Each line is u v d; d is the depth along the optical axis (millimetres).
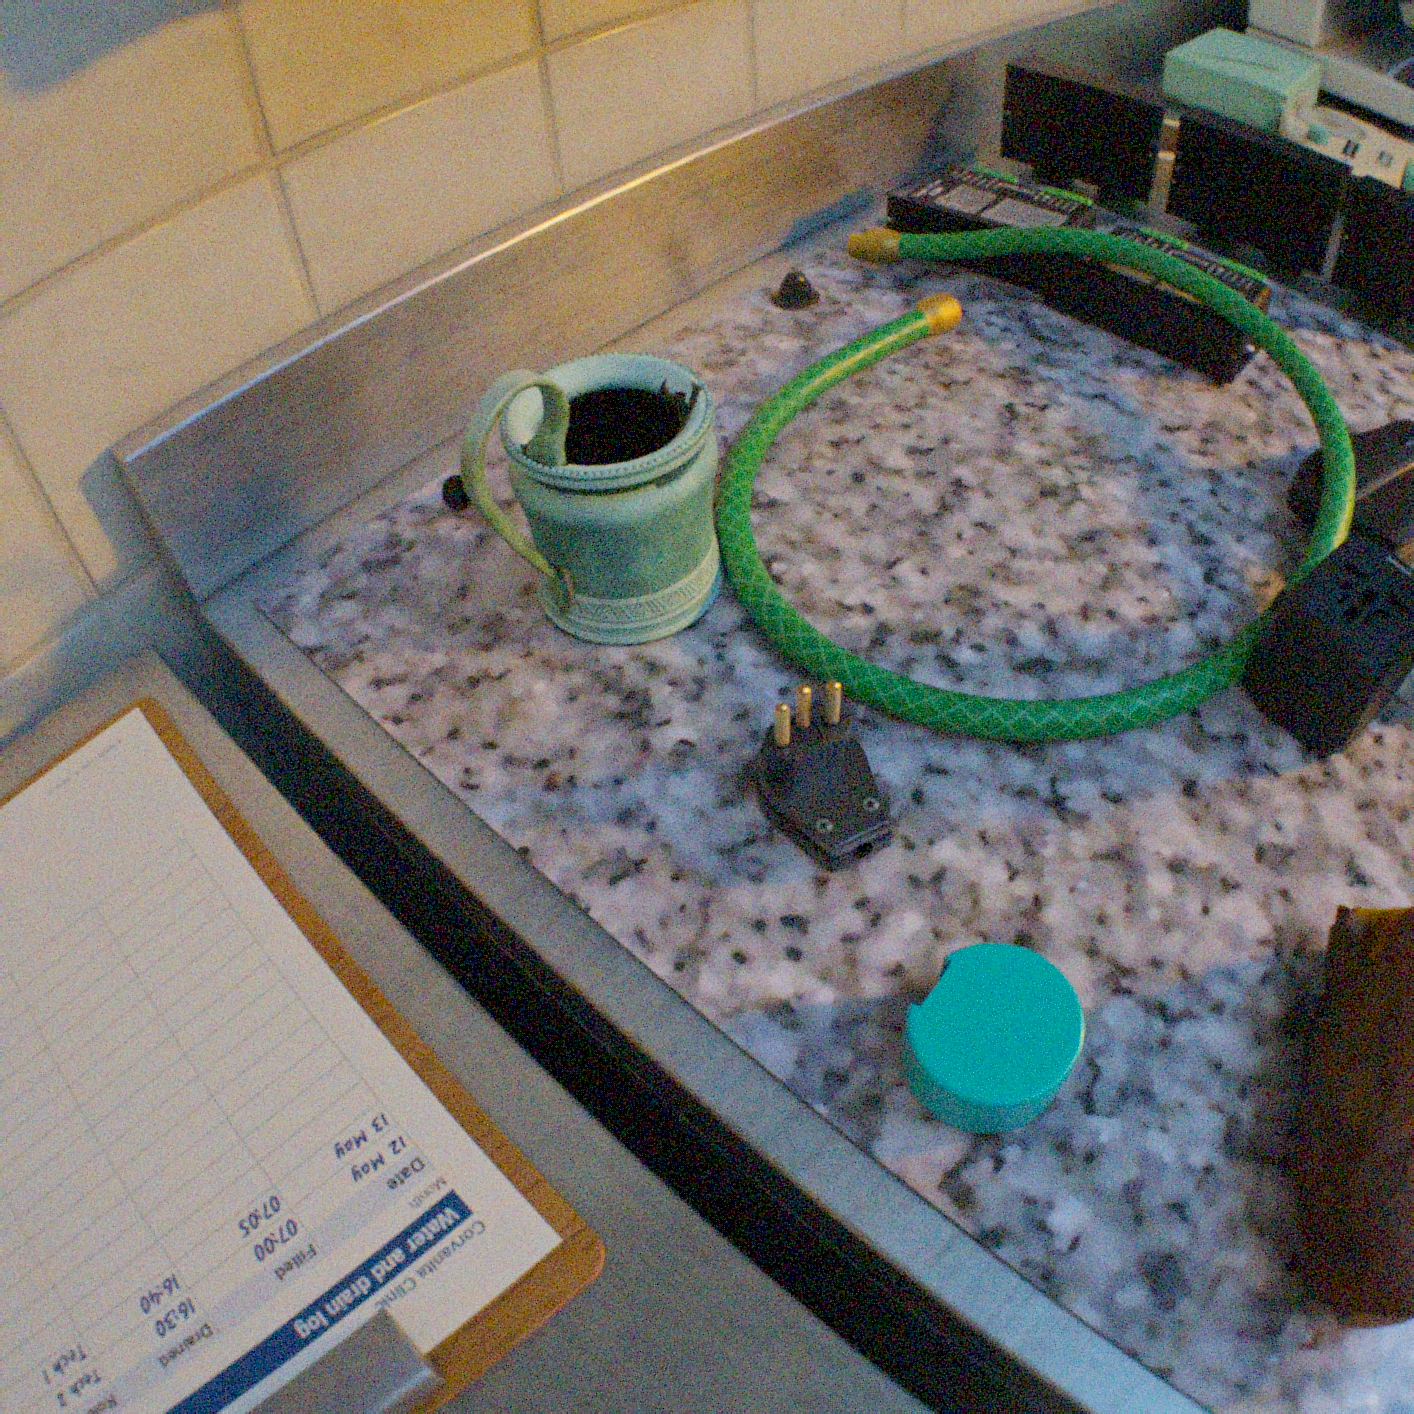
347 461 519
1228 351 541
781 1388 279
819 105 619
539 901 387
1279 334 503
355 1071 344
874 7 631
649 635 453
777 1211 364
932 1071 308
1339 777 392
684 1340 290
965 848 386
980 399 552
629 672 448
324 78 415
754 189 622
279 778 627
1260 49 840
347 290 490
